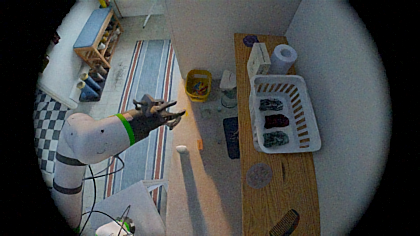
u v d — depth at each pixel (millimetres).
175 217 832
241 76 653
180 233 802
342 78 409
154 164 1786
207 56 936
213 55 927
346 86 395
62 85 1765
